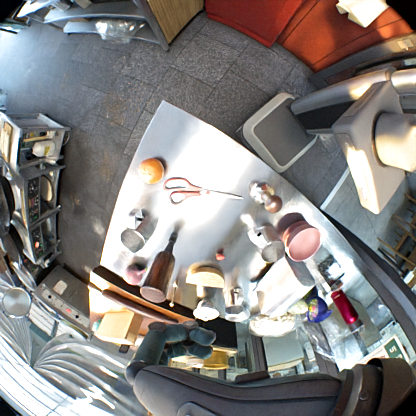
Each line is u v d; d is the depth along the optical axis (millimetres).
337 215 1283
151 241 478
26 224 869
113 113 1000
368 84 198
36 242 1082
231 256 489
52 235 1425
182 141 355
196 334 87
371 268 497
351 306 467
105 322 638
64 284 1513
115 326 592
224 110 992
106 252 513
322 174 1133
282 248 400
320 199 1228
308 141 820
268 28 515
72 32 490
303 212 416
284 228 440
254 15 446
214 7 480
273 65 803
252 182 389
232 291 531
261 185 378
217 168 379
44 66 657
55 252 1574
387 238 1394
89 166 1186
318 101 484
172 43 757
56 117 964
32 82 710
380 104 156
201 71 869
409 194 1063
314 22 314
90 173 1213
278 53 746
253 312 634
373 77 165
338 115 438
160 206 427
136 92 936
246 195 404
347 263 506
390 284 348
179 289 570
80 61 741
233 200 411
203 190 395
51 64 673
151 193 412
